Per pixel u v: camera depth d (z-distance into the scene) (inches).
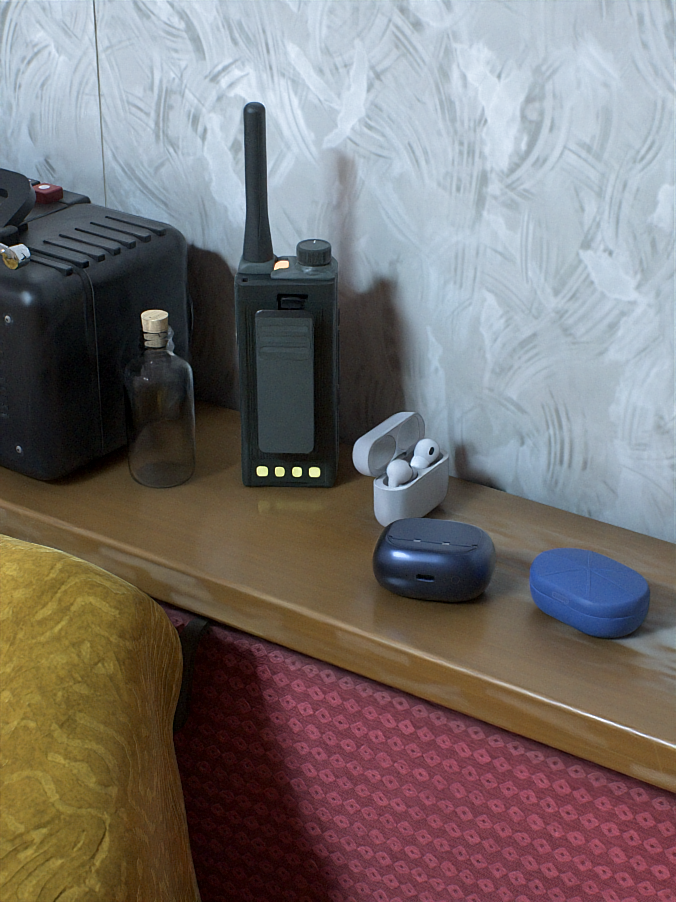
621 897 38.32
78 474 45.56
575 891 38.89
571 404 43.25
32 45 48.72
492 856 39.91
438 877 40.89
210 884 44.66
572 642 38.88
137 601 39.03
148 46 46.56
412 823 40.98
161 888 37.77
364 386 46.54
